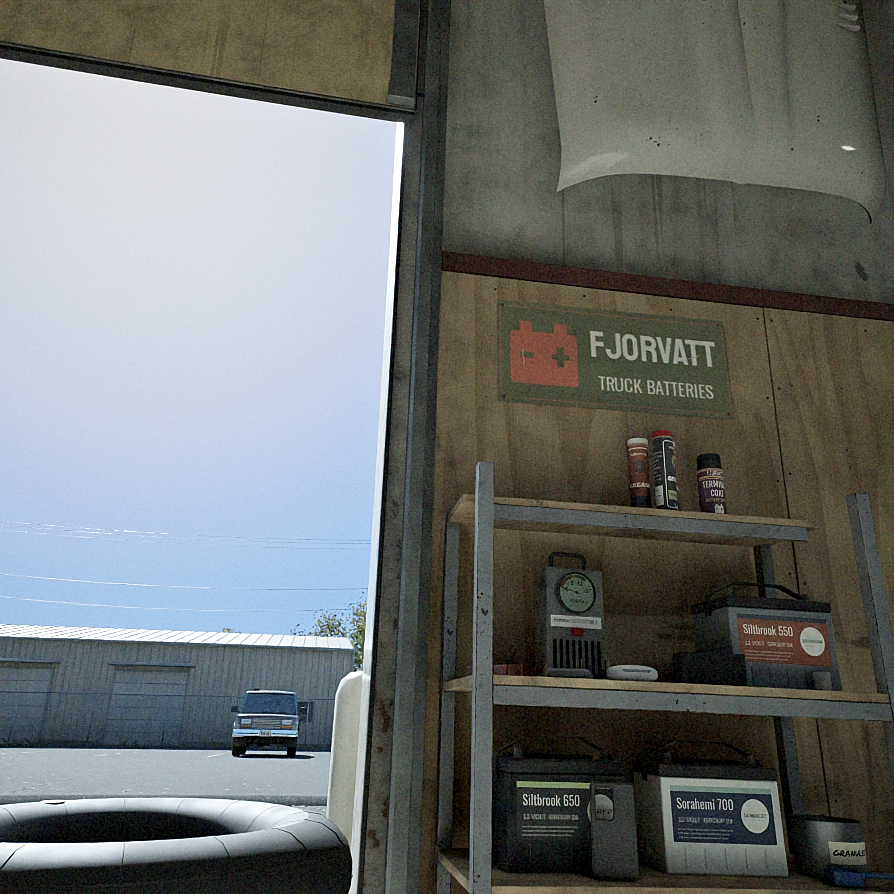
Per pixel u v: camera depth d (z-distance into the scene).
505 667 1.655
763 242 2.839
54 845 1.004
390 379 2.197
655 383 2.376
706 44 2.576
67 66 2.323
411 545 1.924
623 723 2.020
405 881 1.680
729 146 2.485
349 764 2.319
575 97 2.568
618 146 2.475
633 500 2.059
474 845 1.407
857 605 2.247
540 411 2.280
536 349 2.345
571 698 1.523
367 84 2.463
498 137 2.786
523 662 2.028
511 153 2.772
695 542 2.150
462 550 2.100
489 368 2.298
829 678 1.691
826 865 1.608
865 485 2.385
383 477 2.098
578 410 2.302
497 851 1.593
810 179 2.578
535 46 2.954
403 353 2.264
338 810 2.286
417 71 2.550
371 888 1.798
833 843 1.613
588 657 1.811
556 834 1.552
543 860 1.532
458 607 2.046
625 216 2.777
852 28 2.784
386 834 1.772
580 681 1.539
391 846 1.698
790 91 2.598
